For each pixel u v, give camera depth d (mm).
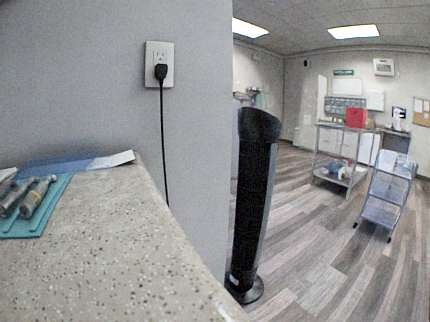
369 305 501
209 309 69
